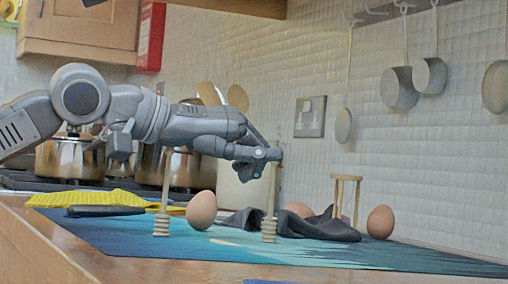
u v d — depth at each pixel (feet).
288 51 6.693
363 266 3.175
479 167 4.262
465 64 4.458
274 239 3.796
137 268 2.572
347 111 5.418
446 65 4.617
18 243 3.972
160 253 3.003
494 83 3.983
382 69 5.263
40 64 11.841
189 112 3.545
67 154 6.564
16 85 11.739
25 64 11.777
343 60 5.776
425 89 4.554
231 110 3.617
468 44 4.452
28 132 3.376
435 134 4.651
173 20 10.070
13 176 6.666
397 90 4.796
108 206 4.360
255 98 7.276
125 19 11.111
